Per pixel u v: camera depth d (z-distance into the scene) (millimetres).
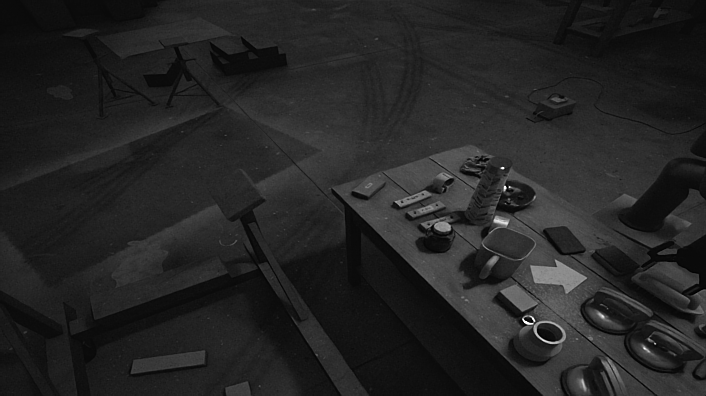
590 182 2558
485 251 1040
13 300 1345
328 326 1822
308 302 1921
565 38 4290
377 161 2775
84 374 1498
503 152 2827
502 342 960
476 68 3901
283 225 2319
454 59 4076
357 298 1933
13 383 1653
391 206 1332
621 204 1398
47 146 3000
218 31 4840
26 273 2088
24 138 3092
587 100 3373
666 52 4106
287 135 3051
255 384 1630
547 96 3441
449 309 1062
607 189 2504
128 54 4339
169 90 3669
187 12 5455
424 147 2893
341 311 1880
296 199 2489
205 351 1705
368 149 2888
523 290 1071
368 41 4503
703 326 956
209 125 3185
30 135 3123
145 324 1848
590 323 987
